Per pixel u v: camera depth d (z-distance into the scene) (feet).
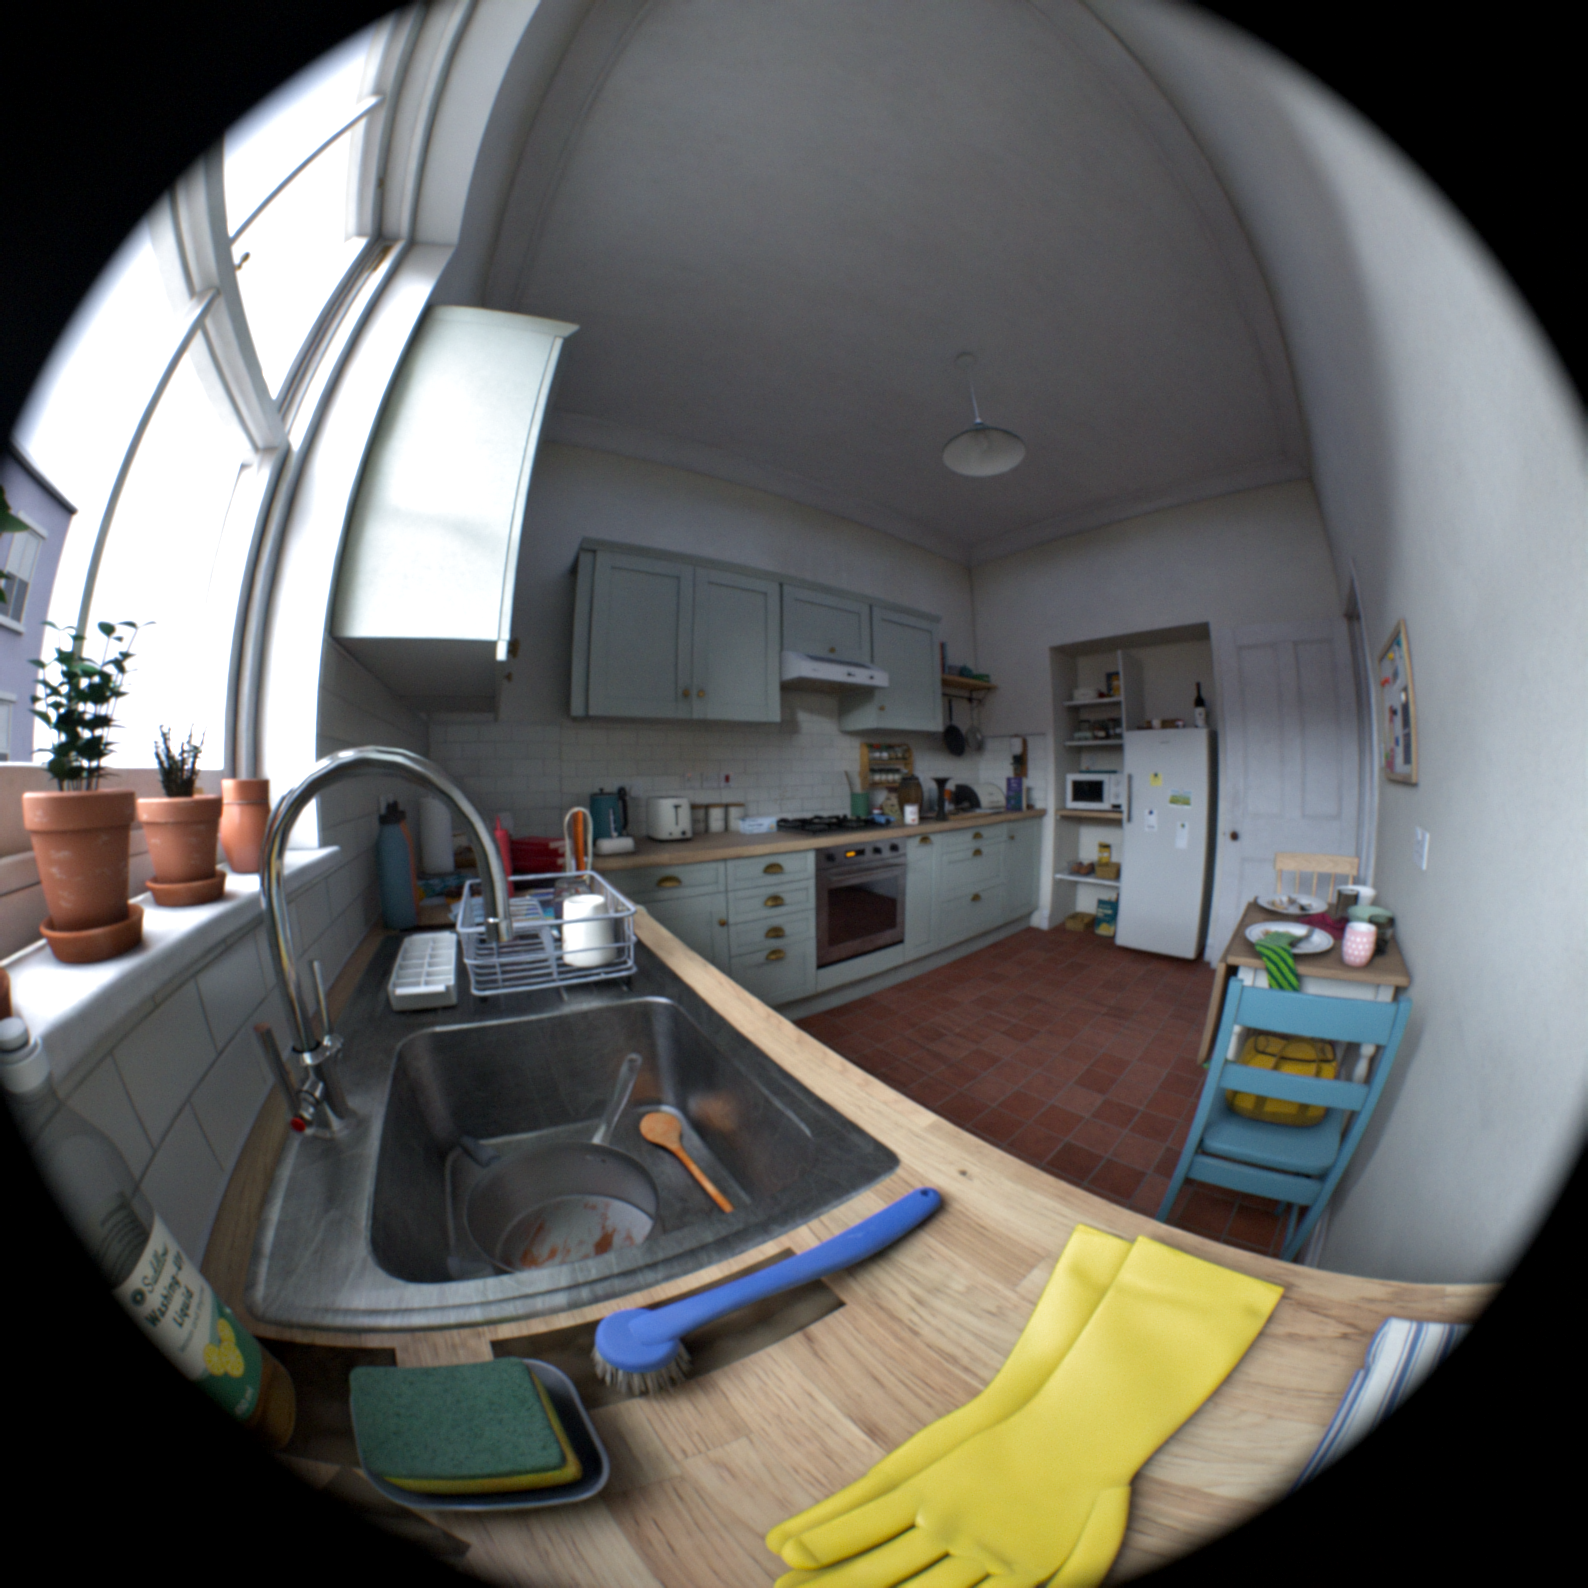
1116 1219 0.710
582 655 6.275
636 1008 2.016
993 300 4.308
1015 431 7.133
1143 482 7.934
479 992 1.772
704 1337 0.531
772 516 9.174
